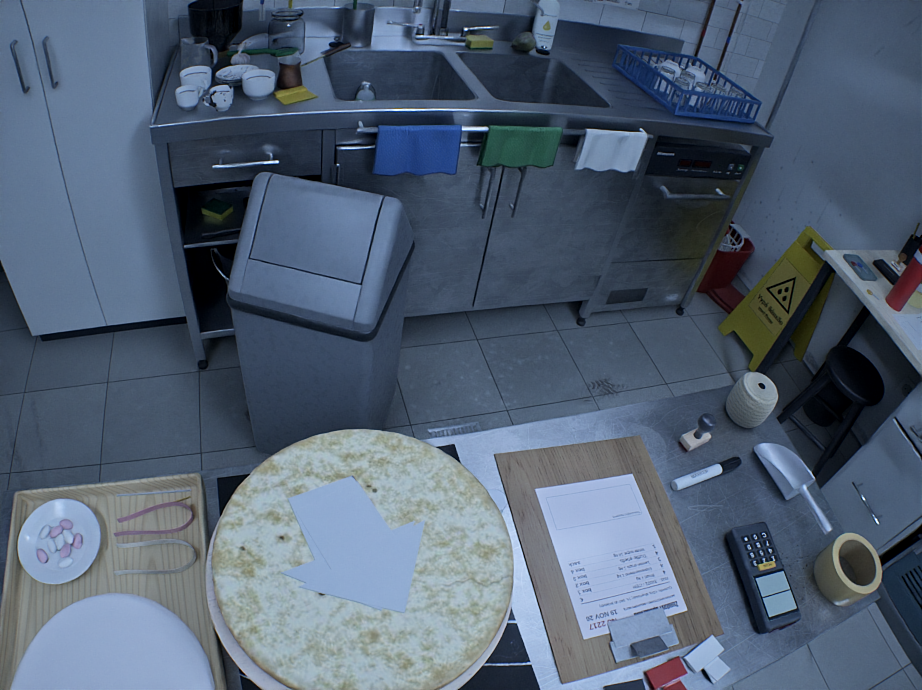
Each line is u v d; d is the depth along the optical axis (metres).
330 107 1.419
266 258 1.266
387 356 1.588
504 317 2.310
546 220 1.860
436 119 1.489
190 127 1.299
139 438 1.707
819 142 2.130
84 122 1.358
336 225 1.252
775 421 0.924
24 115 1.270
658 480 0.810
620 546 0.731
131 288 1.812
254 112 1.361
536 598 0.674
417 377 2.044
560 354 2.216
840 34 1.877
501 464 0.797
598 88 1.790
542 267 2.012
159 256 1.762
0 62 1.151
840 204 2.090
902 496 1.443
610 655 0.629
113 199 1.562
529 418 1.989
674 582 0.702
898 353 1.900
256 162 1.403
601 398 2.095
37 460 1.576
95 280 1.740
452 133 1.472
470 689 0.586
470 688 0.587
